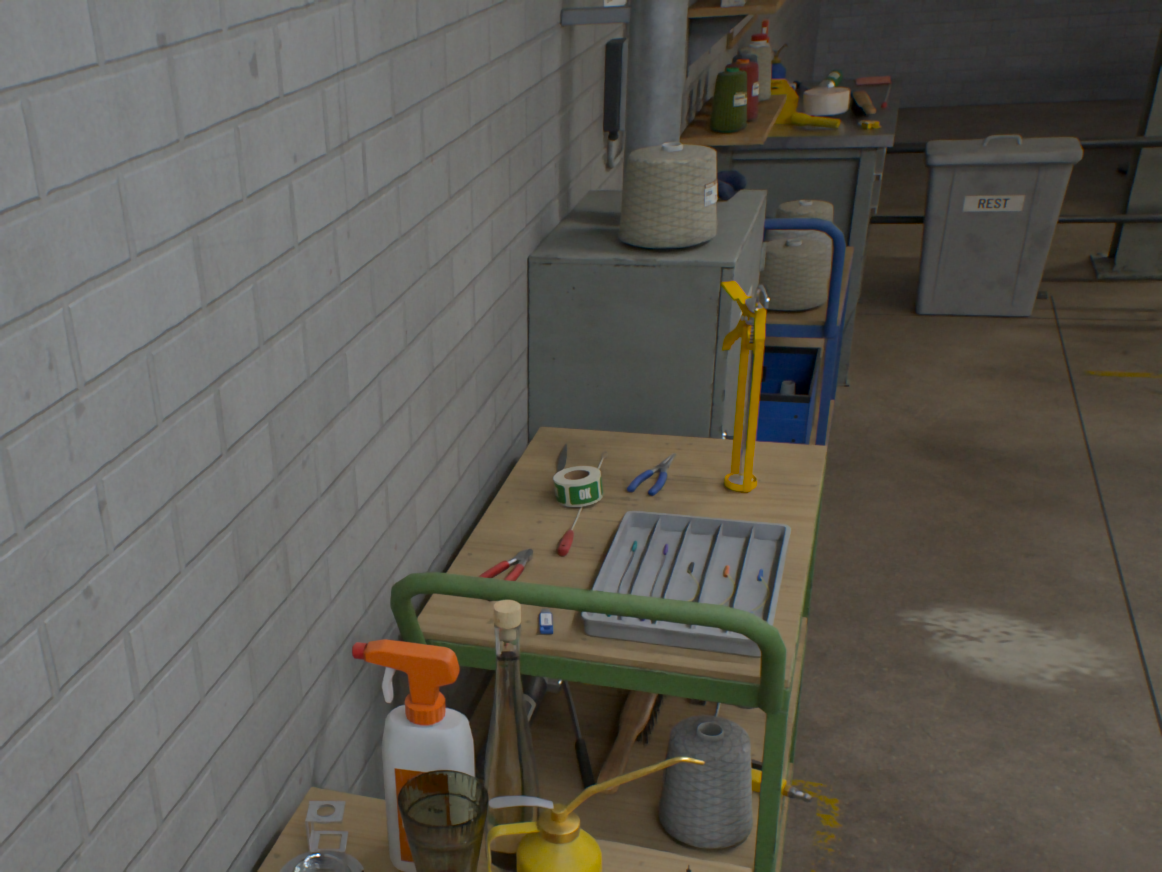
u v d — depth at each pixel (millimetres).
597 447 2295
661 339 2342
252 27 1258
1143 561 3531
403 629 1700
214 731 1343
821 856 2585
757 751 2030
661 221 2273
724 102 3816
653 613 1505
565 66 2461
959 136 8346
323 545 1572
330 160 1467
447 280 1924
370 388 1667
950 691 3054
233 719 1383
